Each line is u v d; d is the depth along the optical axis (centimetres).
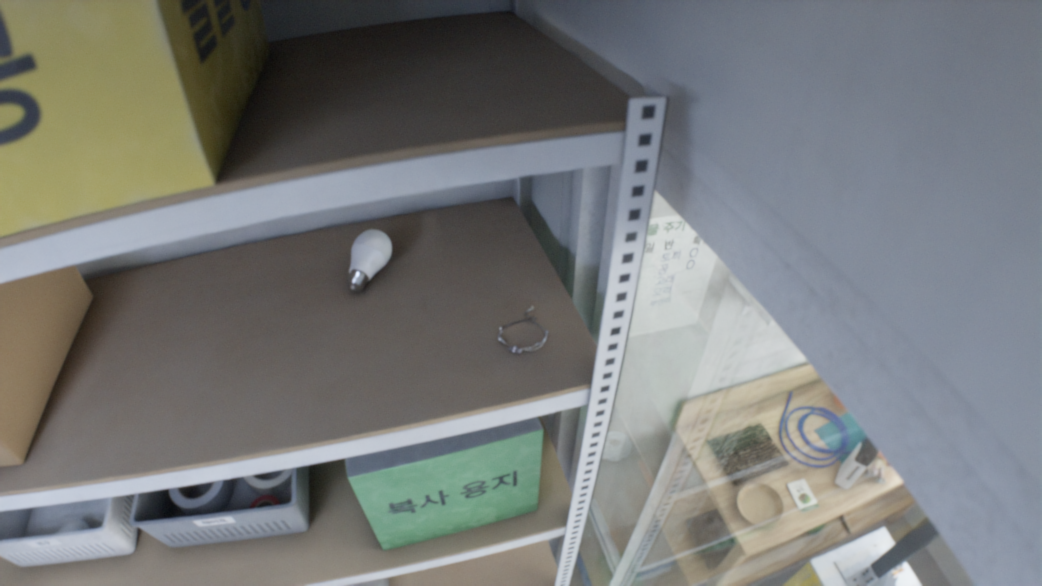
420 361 67.2
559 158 42.5
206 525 81.5
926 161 23.4
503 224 89.4
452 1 73.6
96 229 35.4
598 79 49.4
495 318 72.6
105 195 33.9
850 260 30.5
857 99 27.0
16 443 53.6
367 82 50.8
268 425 59.9
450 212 92.7
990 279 20.9
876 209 27.6
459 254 83.5
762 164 37.1
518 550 125.7
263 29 60.2
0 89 26.8
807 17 28.9
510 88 47.7
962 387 23.4
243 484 96.4
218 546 86.8
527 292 76.4
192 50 33.4
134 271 83.8
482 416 62.2
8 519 81.0
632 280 53.2
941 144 22.3
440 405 61.9
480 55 56.1
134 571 81.8
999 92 18.3
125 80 29.5
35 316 62.2
